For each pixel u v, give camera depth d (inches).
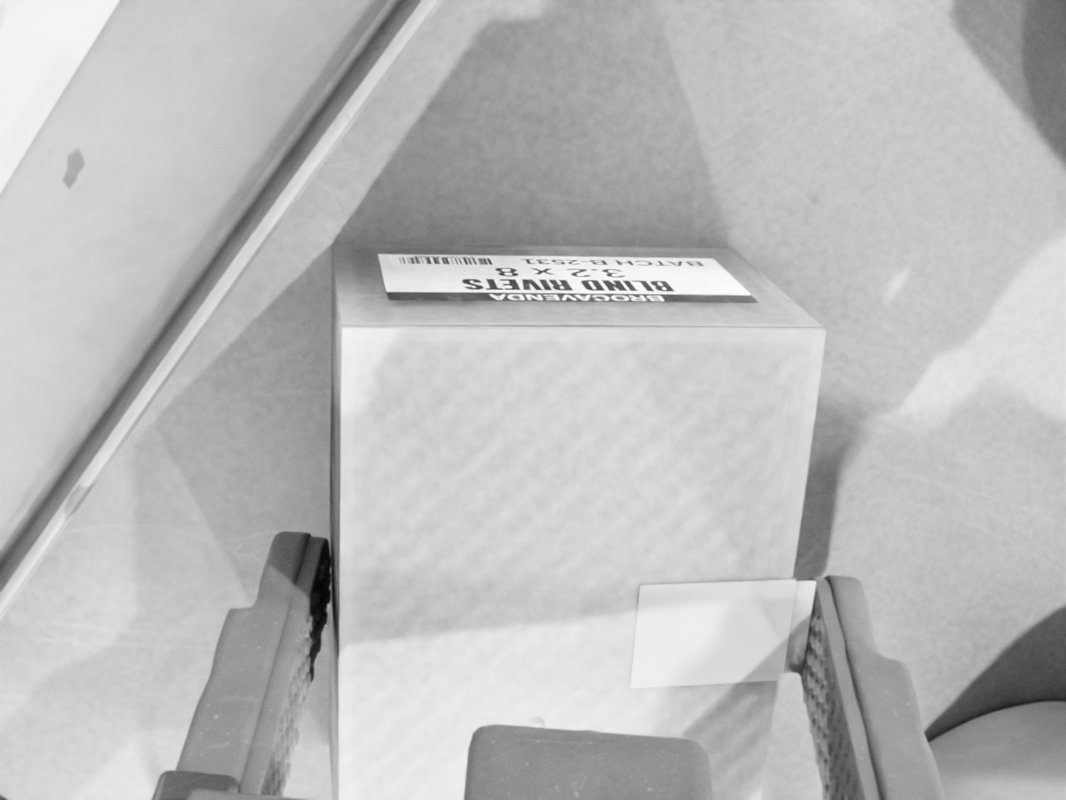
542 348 9.42
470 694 10.25
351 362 9.23
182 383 11.34
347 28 10.46
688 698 10.58
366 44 10.49
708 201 11.58
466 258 10.78
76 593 11.81
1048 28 11.56
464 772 10.48
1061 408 12.85
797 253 11.87
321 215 11.07
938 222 12.00
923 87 11.56
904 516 12.95
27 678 12.00
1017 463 12.97
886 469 12.75
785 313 10.06
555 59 10.96
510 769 6.89
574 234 11.48
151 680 12.21
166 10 10.19
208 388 11.39
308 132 10.52
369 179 11.04
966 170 11.88
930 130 11.70
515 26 10.82
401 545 9.74
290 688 9.33
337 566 9.95
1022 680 13.87
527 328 9.37
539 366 9.46
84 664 12.05
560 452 9.70
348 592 9.81
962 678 13.73
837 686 9.72
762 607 10.40
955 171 11.86
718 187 11.55
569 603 10.10
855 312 12.15
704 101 11.28
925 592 13.29
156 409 11.38
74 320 10.85
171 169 10.59
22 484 11.23
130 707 12.27
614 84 11.11
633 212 11.50
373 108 10.85
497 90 10.97
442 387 9.39
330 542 11.56
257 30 10.35
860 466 12.69
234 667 9.34
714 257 11.41
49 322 10.83
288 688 9.32
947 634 13.51
